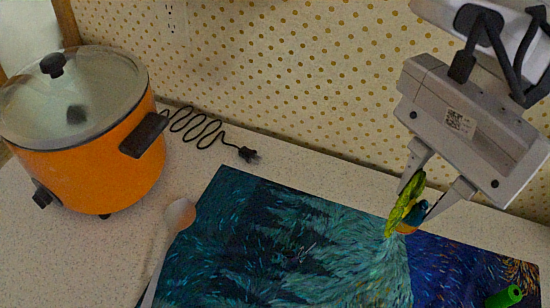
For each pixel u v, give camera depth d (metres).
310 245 0.449
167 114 0.640
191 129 0.613
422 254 0.442
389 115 0.503
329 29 0.441
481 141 0.147
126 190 0.445
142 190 0.475
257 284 0.413
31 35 1.579
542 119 0.374
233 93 0.612
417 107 0.229
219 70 0.584
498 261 0.423
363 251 0.449
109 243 0.442
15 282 0.376
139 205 0.493
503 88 0.169
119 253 0.432
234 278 0.417
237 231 0.469
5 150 1.515
